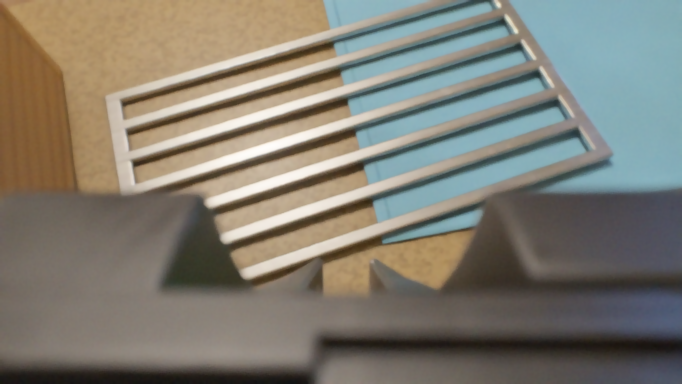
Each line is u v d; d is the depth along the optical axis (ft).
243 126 0.703
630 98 0.720
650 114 0.708
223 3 0.829
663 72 0.740
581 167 0.659
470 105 0.721
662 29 0.776
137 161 0.691
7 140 0.537
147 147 0.692
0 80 0.566
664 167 0.670
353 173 0.683
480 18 0.769
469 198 0.638
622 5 0.800
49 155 0.629
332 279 0.619
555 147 0.687
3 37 0.609
